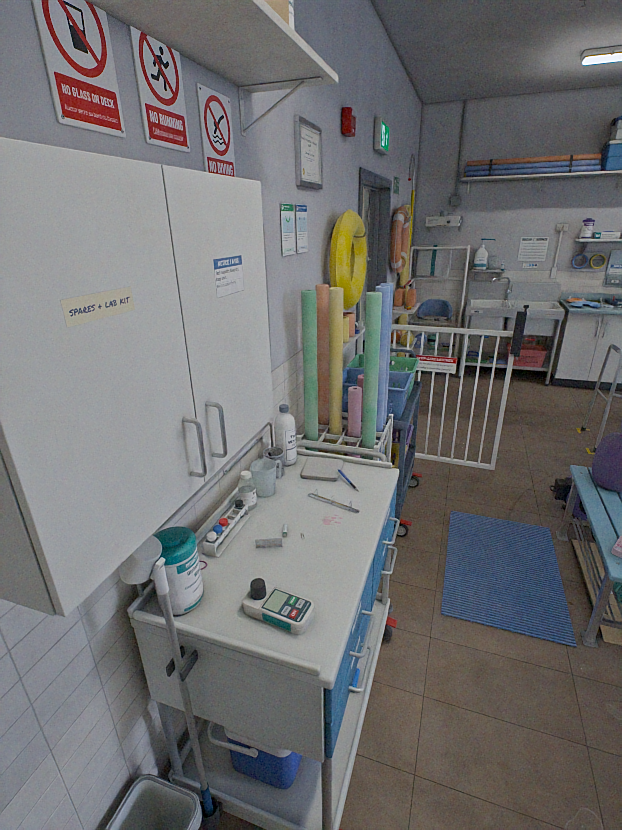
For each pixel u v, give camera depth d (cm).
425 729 171.2
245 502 150.5
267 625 108.8
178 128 113.1
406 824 144.6
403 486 267.7
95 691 108.7
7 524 57.6
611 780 155.0
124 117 96.7
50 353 55.2
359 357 300.4
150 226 69.4
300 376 222.1
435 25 297.3
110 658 112.4
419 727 171.9
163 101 106.8
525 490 319.7
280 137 170.1
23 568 60.6
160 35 99.9
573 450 373.3
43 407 55.2
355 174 275.2
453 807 148.5
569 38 323.4
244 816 132.8
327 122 217.2
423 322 538.0
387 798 151.1
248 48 108.1
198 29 97.1
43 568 59.3
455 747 165.2
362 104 271.7
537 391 501.1
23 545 58.4
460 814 146.8
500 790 152.7
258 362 112.2
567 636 207.7
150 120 103.5
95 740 110.8
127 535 72.8
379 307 180.5
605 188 474.8
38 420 54.7
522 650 201.7
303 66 121.2
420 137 510.9
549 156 464.6
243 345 103.5
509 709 177.7
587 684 186.7
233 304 96.8
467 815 146.5
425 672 192.6
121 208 63.4
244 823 145.4
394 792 152.6
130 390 69.5
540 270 523.6
